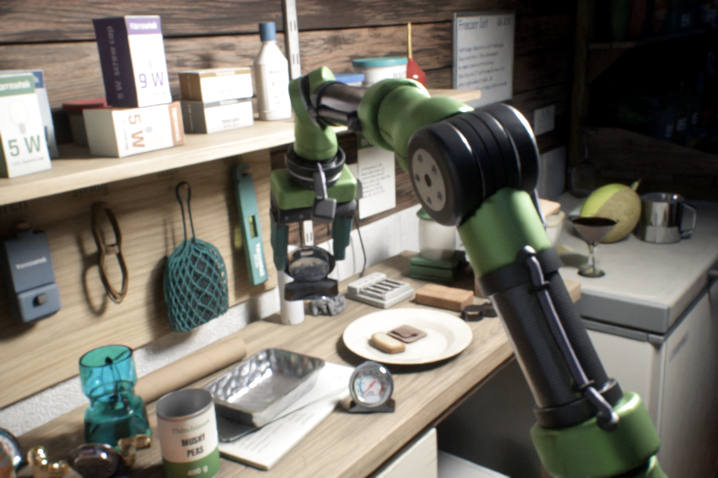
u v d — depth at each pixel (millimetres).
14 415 1113
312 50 1513
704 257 1802
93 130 964
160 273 1264
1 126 828
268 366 1195
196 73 1119
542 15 2354
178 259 1232
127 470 990
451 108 509
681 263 1768
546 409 470
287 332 1396
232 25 1333
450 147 466
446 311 1457
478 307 1410
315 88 728
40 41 1063
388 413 1090
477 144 470
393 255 1874
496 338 1325
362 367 1093
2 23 1015
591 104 2813
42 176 848
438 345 1301
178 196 1225
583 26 2512
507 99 2232
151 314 1262
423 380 1184
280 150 1507
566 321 469
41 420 1150
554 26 2437
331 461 980
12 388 1085
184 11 1246
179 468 929
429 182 495
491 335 1338
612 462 443
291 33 1438
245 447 1009
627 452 444
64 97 1098
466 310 1399
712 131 3048
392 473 1095
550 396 469
